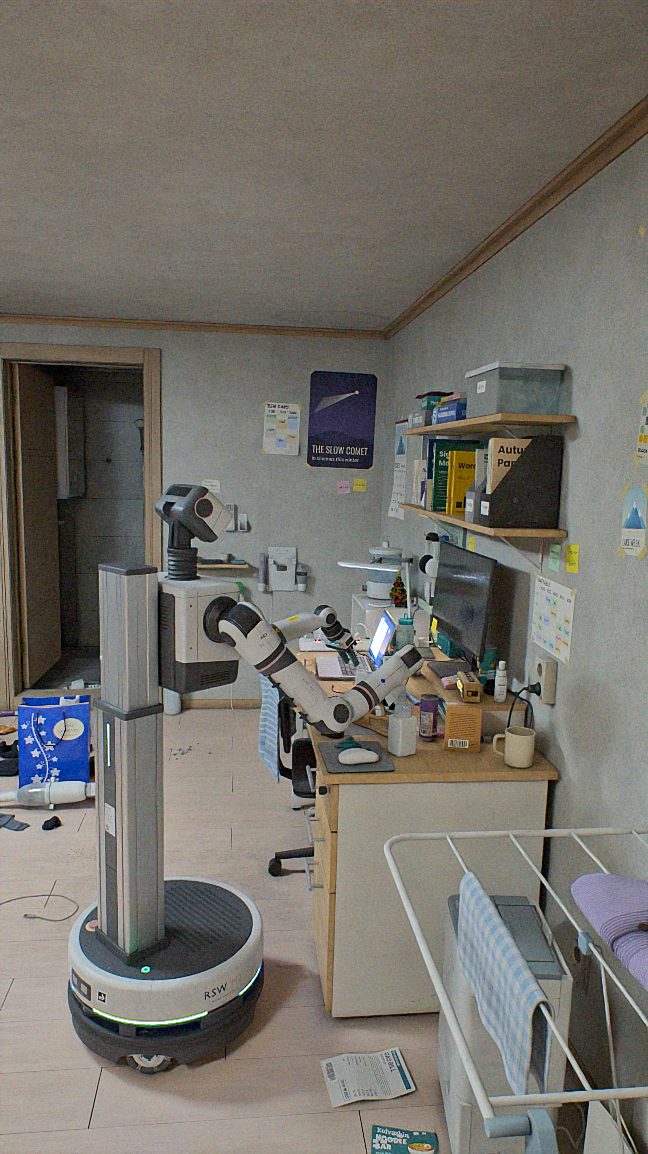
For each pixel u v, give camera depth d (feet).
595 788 6.243
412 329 12.975
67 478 18.009
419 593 12.312
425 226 8.315
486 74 5.053
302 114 5.708
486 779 6.797
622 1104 5.177
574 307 6.713
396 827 6.811
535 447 6.818
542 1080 3.186
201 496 6.321
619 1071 5.815
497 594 8.629
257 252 9.537
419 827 6.835
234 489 15.226
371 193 7.342
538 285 7.525
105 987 6.277
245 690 15.895
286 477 15.299
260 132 6.041
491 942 3.533
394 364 14.448
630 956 3.225
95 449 19.988
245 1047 6.744
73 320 14.370
